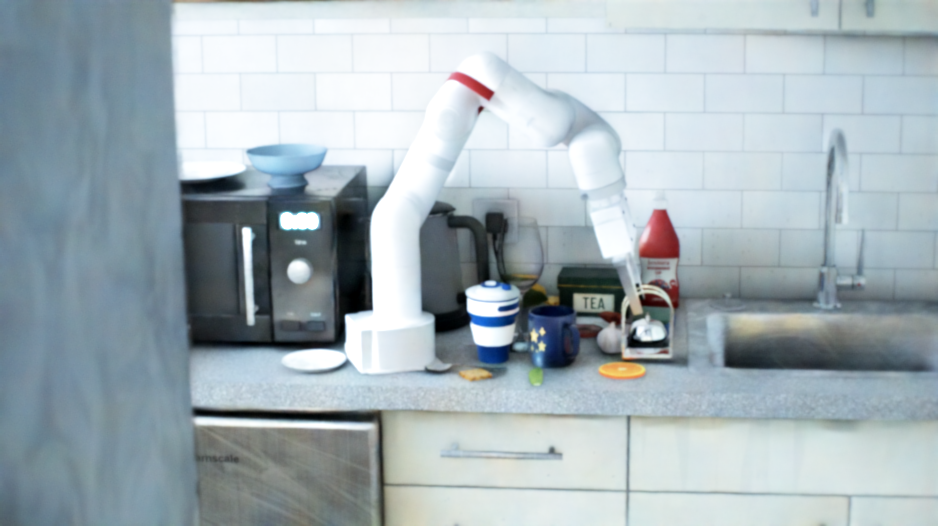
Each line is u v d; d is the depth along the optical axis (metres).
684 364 2.791
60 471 0.326
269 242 2.880
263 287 2.885
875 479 2.679
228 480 2.766
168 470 0.410
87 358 0.344
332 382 2.717
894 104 3.098
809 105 3.117
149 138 0.391
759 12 2.790
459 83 2.673
